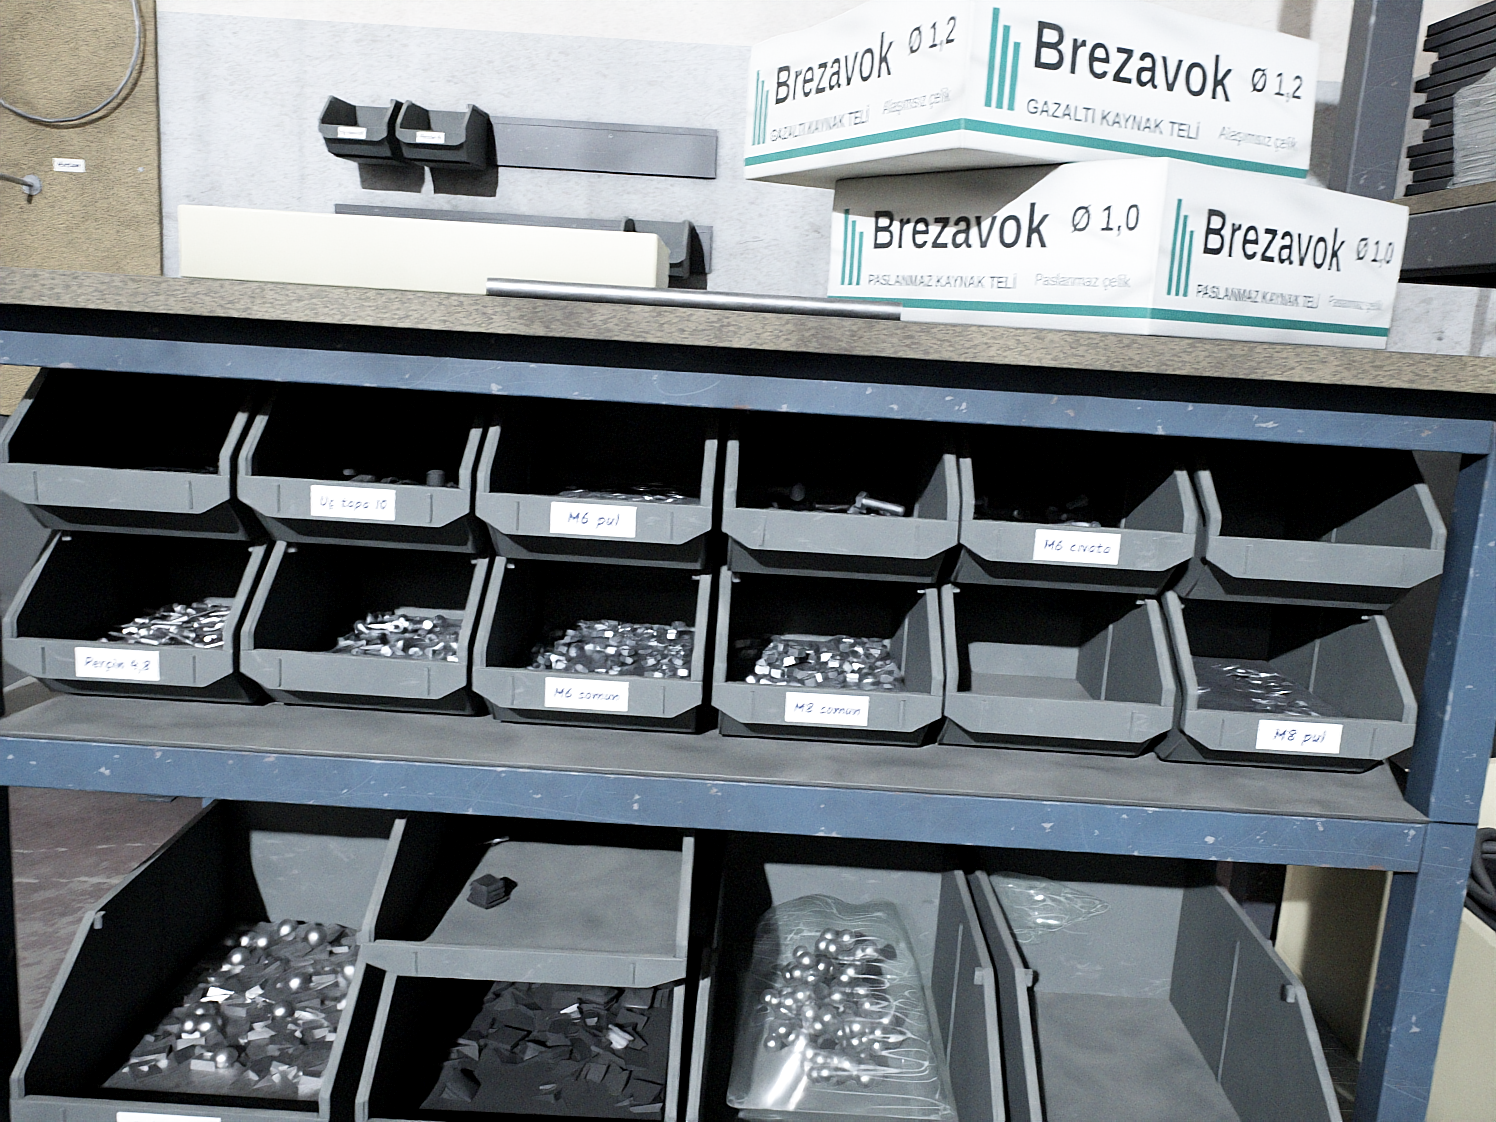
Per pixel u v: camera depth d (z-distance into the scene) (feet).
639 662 3.281
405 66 9.750
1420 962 2.900
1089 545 2.827
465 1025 3.583
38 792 8.985
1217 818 2.842
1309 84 2.896
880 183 3.083
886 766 2.961
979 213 2.837
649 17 9.659
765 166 3.255
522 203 9.927
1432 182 4.016
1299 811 2.837
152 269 9.997
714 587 4.290
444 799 2.860
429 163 9.424
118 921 3.356
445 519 2.836
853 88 2.859
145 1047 3.380
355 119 9.768
